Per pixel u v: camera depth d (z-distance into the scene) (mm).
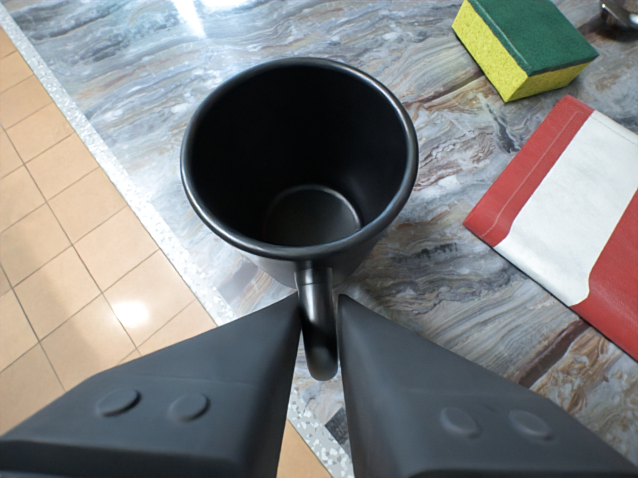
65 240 1130
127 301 1047
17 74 1450
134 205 186
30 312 1033
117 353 986
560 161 188
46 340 1000
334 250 71
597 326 152
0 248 1119
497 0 205
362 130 113
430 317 160
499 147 199
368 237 73
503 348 154
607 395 146
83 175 1234
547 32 195
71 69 227
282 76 98
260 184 151
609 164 188
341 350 83
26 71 1457
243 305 163
